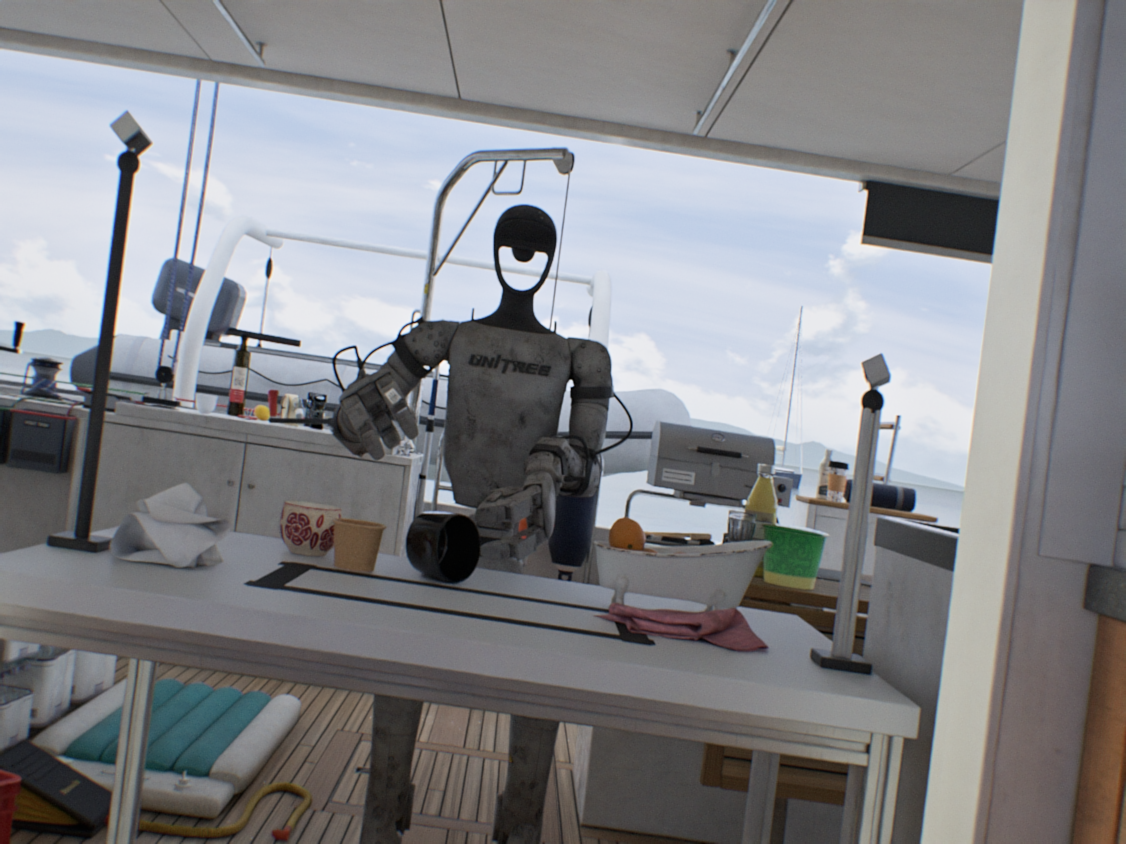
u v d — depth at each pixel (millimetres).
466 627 1352
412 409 5308
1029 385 1057
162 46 4821
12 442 4806
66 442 4842
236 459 4822
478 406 2074
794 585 2641
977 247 5083
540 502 1788
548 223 2085
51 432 4809
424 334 2099
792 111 4425
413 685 1289
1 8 4622
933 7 3268
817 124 4544
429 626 1324
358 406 1806
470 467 2082
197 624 1274
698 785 3416
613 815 3410
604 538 5459
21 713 3312
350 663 1285
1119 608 998
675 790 3414
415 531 1707
